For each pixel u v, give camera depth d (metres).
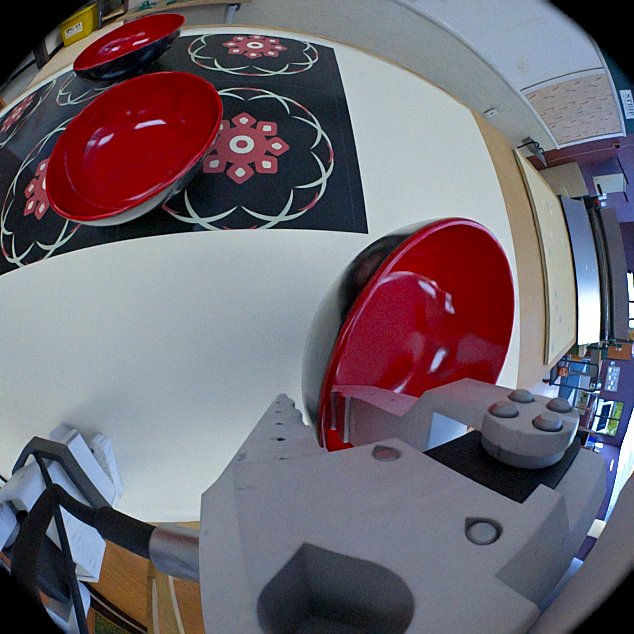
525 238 0.334
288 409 0.076
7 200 0.057
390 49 0.773
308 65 0.165
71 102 0.067
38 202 0.083
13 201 0.063
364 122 0.193
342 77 0.182
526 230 0.339
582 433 3.029
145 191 0.117
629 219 1.602
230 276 0.157
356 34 0.671
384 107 0.203
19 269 0.082
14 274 0.079
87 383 0.117
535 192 0.374
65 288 0.108
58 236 0.100
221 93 0.138
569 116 0.656
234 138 0.148
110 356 0.125
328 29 0.636
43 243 0.093
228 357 0.158
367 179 0.194
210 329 0.153
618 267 0.449
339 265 0.186
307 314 0.178
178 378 0.145
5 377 0.074
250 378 0.164
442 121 0.244
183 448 0.146
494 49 0.463
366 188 0.194
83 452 0.083
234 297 0.158
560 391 3.105
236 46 0.131
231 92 0.141
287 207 0.168
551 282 0.383
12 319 0.081
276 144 0.161
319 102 0.173
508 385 0.307
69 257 0.107
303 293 0.176
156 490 0.135
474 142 0.275
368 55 0.196
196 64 0.121
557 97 0.549
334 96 0.178
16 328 0.084
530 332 0.340
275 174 0.163
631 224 2.620
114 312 0.126
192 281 0.147
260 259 0.164
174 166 0.122
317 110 0.172
